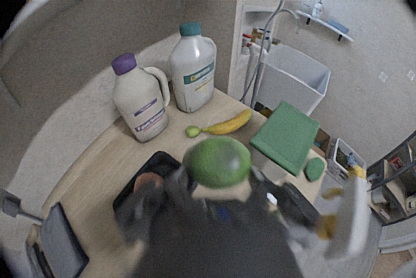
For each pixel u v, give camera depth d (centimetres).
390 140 77.8
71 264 17.8
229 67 48.3
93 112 36.9
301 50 102.8
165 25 37.8
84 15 15.7
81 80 27.5
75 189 32.8
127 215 7.8
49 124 23.8
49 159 27.4
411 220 44.5
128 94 27.3
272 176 33.4
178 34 44.6
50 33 10.8
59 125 27.3
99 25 21.4
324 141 141.6
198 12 36.5
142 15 29.1
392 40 29.6
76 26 16.1
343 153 124.4
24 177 18.1
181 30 27.9
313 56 98.8
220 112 48.8
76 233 26.0
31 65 10.7
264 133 29.8
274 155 27.3
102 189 34.1
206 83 43.0
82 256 21.5
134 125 34.4
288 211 10.3
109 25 23.8
